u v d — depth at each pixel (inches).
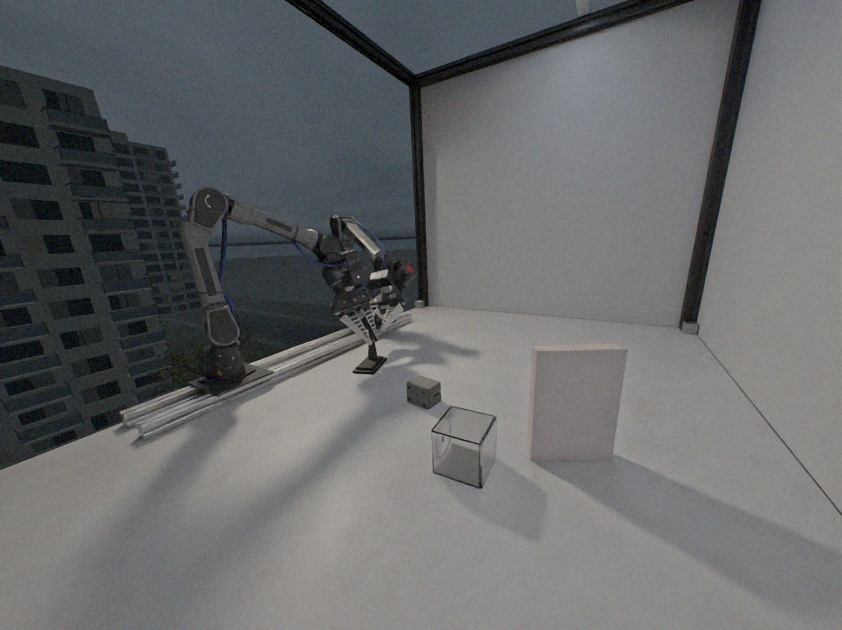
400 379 31.39
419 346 40.72
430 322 52.01
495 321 51.10
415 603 12.10
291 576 13.25
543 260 51.36
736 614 11.37
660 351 35.97
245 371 30.41
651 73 39.32
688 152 39.39
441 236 59.63
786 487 16.76
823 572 12.63
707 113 37.70
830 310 17.45
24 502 17.74
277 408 26.79
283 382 31.74
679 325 43.94
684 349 36.29
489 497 16.86
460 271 59.43
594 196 45.59
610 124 42.62
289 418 25.19
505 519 15.52
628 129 41.79
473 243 56.73
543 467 18.87
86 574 13.66
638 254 44.64
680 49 37.52
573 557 13.58
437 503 16.61
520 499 16.66
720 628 10.99
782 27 27.22
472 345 40.33
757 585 12.26
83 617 12.06
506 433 22.23
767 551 13.52
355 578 13.08
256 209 28.42
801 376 19.26
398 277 40.26
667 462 18.88
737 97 35.12
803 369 19.15
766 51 29.94
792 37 25.28
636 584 12.46
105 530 15.77
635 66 39.91
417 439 21.94
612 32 40.21
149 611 12.18
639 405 25.11
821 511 15.29
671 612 11.51
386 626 11.42
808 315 19.28
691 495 16.49
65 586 13.21
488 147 51.34
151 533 15.51
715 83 36.76
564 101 44.60
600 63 41.57
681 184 40.47
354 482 18.27
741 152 33.25
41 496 18.13
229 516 16.30
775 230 24.39
